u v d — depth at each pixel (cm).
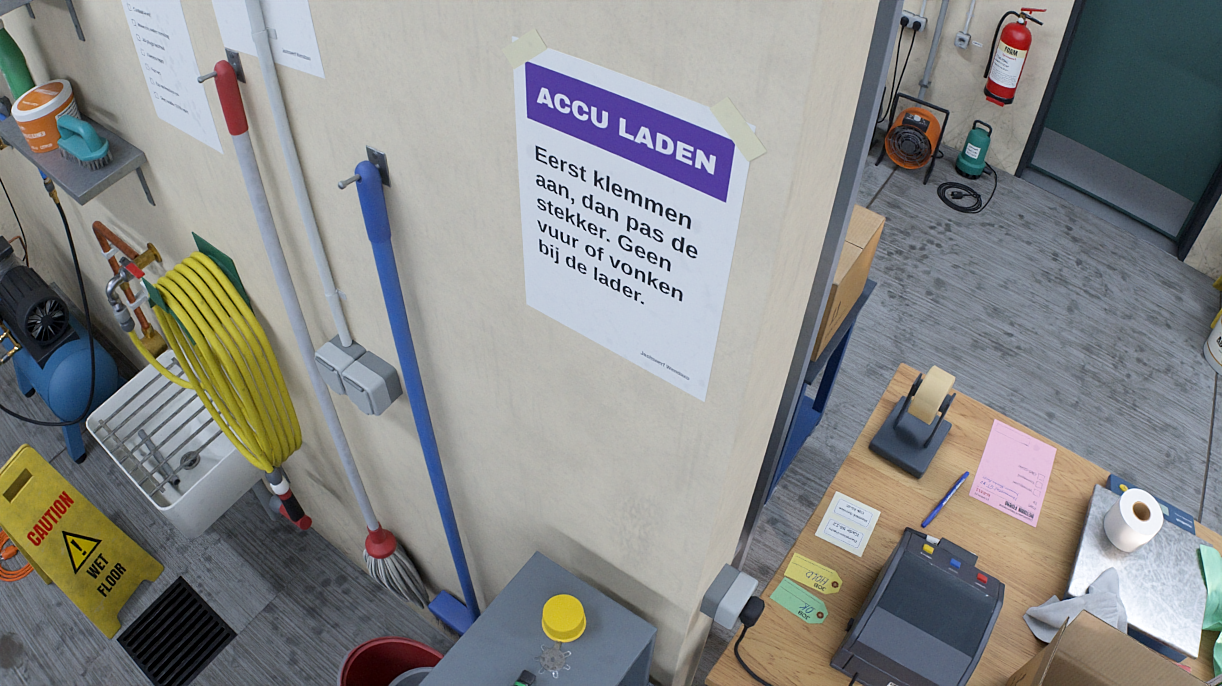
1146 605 116.8
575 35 55.1
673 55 51.3
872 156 368.1
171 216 136.0
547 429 95.9
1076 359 283.7
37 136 124.0
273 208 104.6
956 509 137.7
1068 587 120.6
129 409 193.0
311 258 106.9
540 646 99.1
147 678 196.6
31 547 178.2
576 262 71.9
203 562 223.1
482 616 101.6
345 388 114.9
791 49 45.8
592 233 68.0
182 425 180.4
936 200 346.9
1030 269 317.8
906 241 326.5
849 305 191.0
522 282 79.3
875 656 108.1
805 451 255.3
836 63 49.1
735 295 62.5
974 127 346.8
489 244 78.5
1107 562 123.0
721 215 58.0
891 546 133.0
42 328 220.1
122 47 104.8
